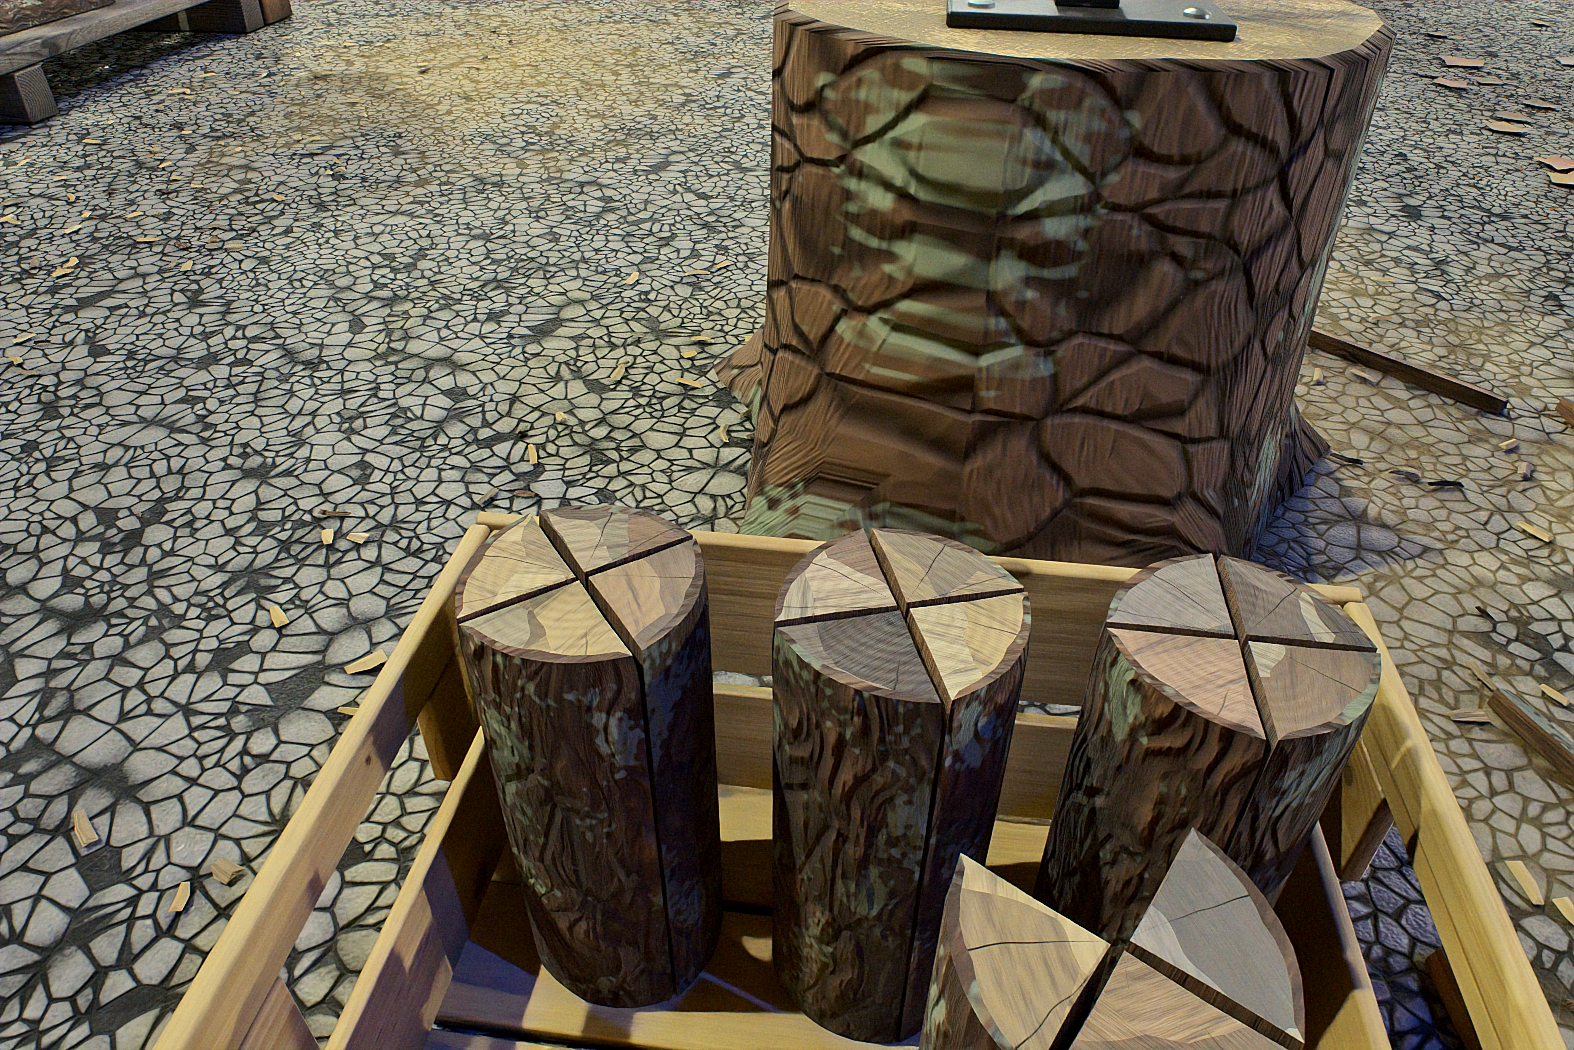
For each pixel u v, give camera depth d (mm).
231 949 280
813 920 383
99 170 1293
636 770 344
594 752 334
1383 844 514
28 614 636
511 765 349
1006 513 602
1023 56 470
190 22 1894
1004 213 503
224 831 512
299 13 2041
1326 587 408
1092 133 480
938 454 589
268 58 1750
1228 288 535
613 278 1040
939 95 486
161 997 442
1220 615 331
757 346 835
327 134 1411
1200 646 319
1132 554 608
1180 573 347
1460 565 691
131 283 1024
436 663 392
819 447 626
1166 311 539
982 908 247
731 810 512
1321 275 609
